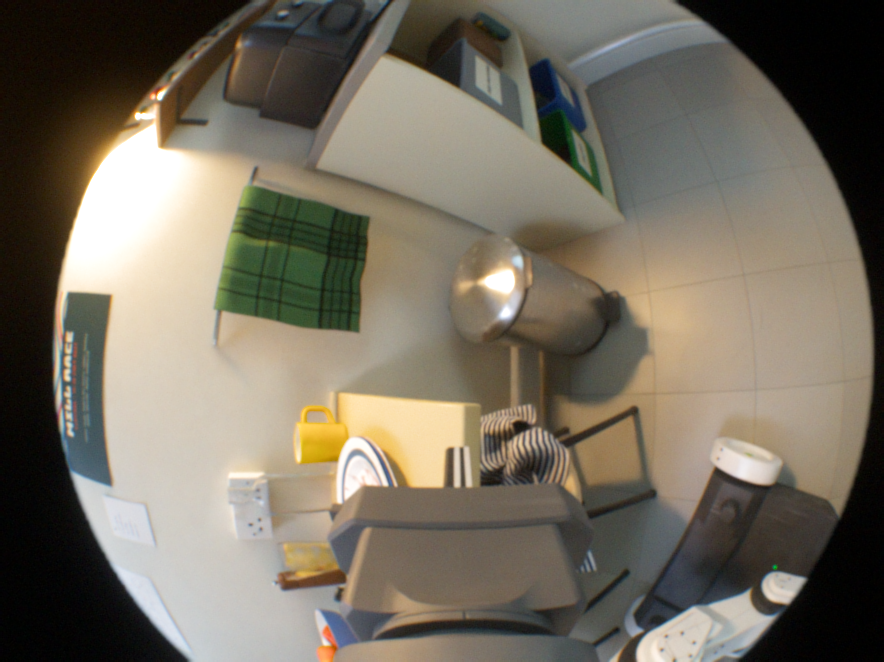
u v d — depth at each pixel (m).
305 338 0.665
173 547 0.389
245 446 0.555
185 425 0.472
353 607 0.074
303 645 0.520
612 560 0.812
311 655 0.523
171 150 0.416
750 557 0.379
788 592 0.178
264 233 0.555
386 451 0.431
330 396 0.689
